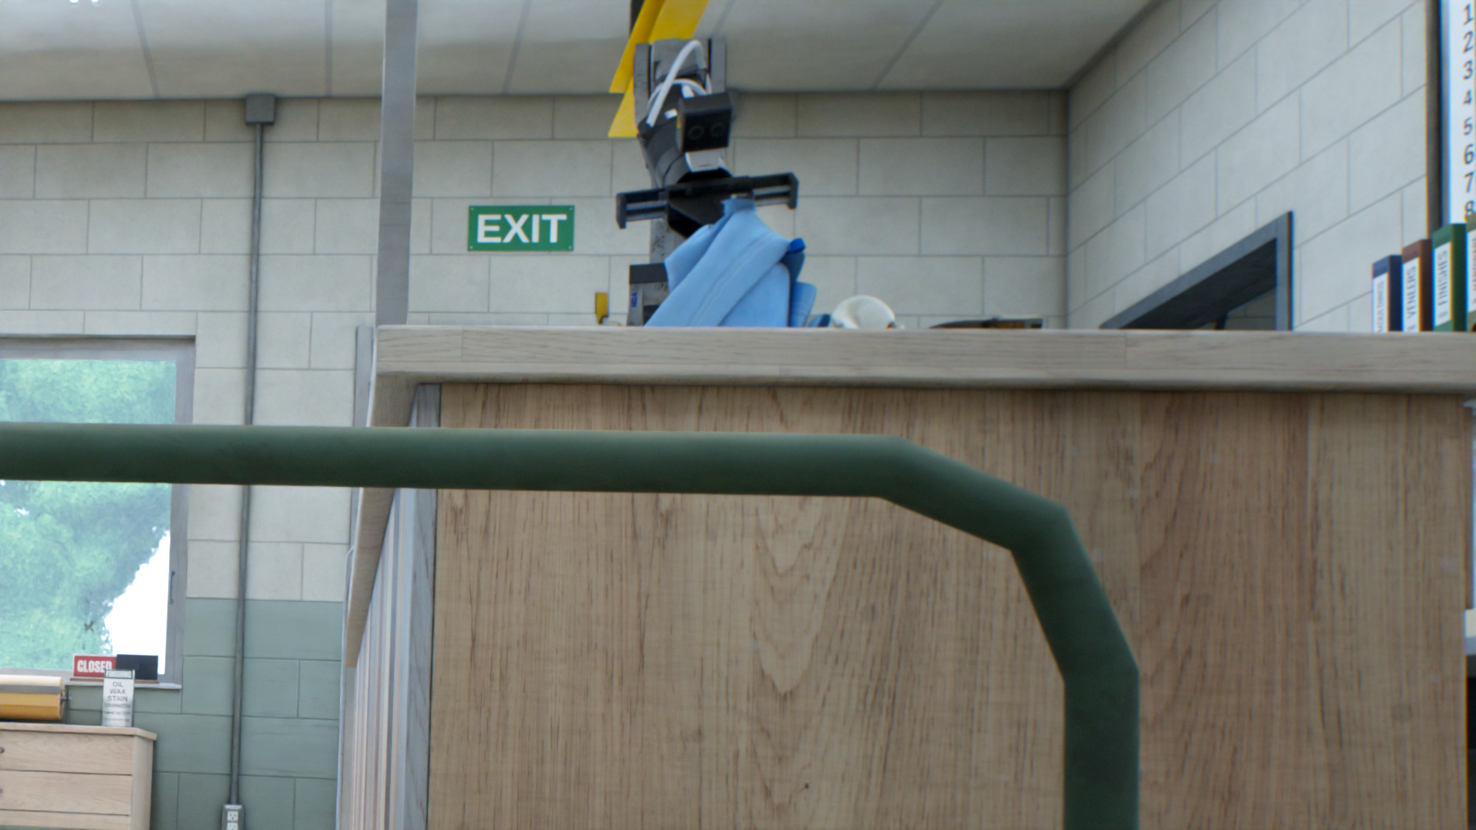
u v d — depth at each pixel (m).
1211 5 4.699
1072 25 5.178
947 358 1.200
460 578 1.250
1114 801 0.792
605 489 0.845
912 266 5.658
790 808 1.208
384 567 1.960
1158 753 1.178
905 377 1.203
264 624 5.869
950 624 1.202
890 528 1.212
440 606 1.251
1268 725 1.169
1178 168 4.855
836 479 0.822
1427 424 1.169
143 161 6.038
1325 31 4.143
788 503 1.222
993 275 5.621
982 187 5.645
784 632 1.217
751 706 1.216
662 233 1.765
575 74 5.684
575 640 1.236
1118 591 1.188
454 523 1.253
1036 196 5.620
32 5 5.352
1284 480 1.179
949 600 1.203
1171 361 1.180
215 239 5.983
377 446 0.850
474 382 1.259
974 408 1.209
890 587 1.209
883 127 5.701
